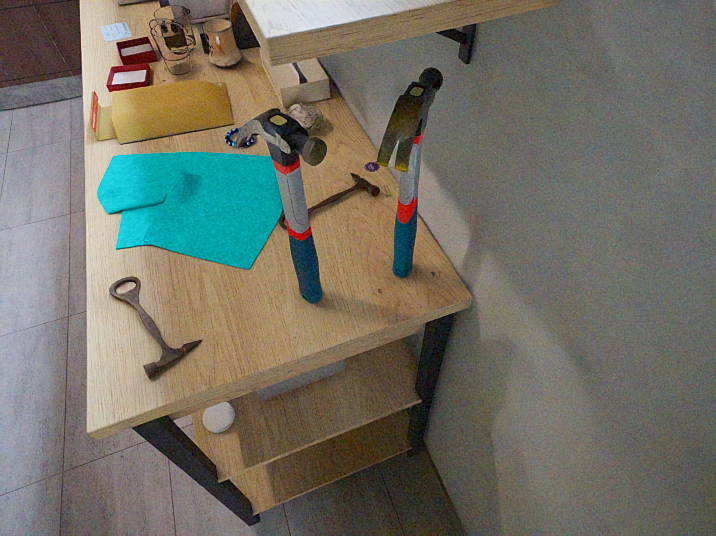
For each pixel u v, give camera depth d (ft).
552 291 1.766
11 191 7.470
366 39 1.170
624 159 1.270
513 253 1.949
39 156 8.024
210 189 2.967
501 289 2.143
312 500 4.525
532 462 2.395
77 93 9.098
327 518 4.426
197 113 3.392
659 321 1.325
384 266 2.571
